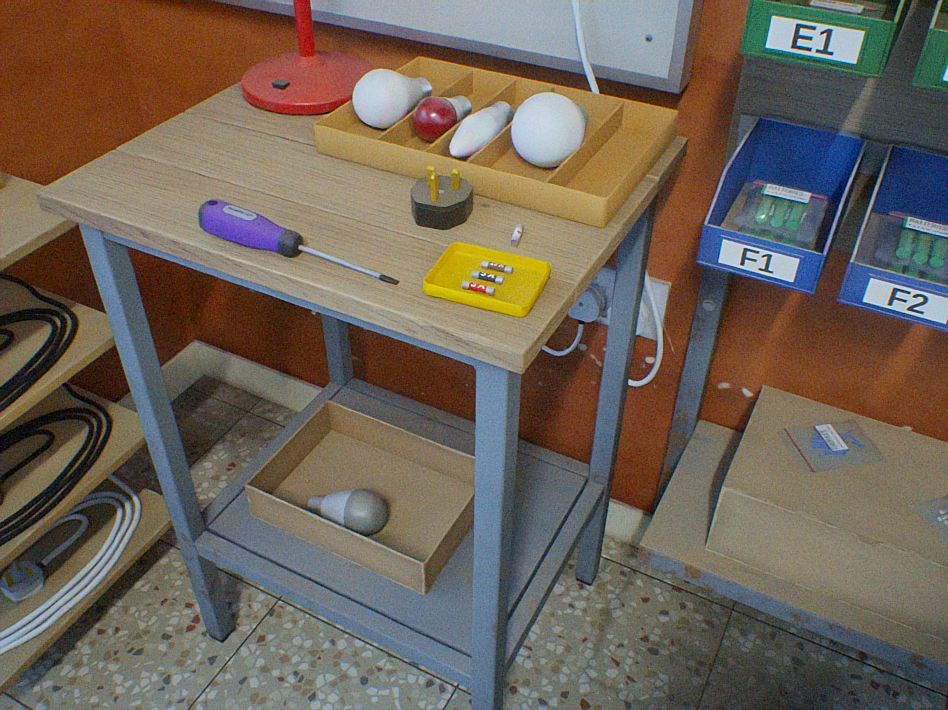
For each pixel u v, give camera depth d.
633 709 1.181
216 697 1.190
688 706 1.184
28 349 1.051
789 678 1.217
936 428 1.032
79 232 1.341
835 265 0.978
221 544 1.107
